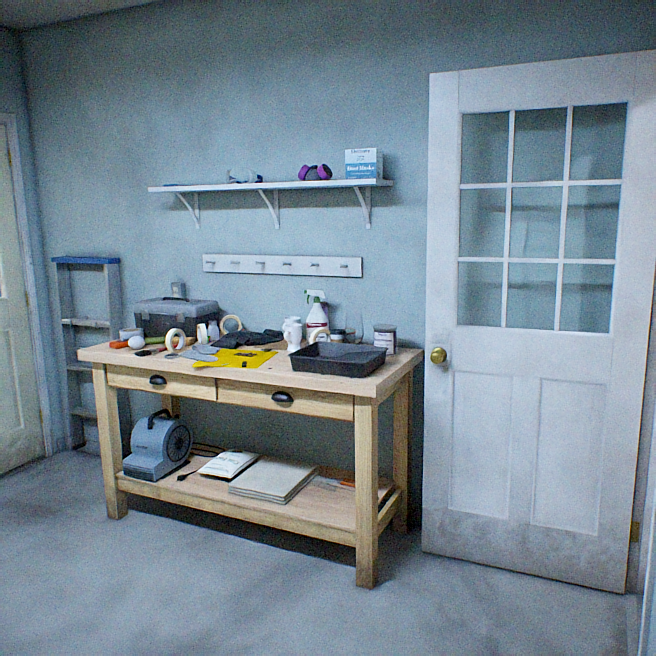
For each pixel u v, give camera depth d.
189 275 3.158
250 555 2.613
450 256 2.310
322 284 2.829
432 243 2.328
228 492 2.680
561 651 2.020
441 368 2.412
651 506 2.223
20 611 2.268
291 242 2.857
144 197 3.187
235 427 3.220
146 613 2.245
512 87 2.108
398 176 2.572
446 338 2.380
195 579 2.448
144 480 2.813
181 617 2.220
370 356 2.340
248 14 2.728
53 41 3.251
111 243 3.350
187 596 2.341
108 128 3.203
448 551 2.557
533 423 2.308
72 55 3.213
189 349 2.726
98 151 3.263
